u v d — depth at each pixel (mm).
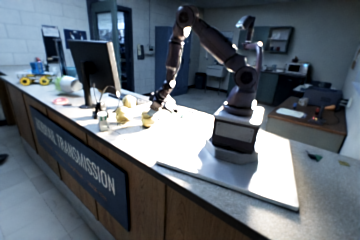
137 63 4725
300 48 4826
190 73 6576
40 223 1469
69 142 1227
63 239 1363
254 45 915
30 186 1827
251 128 654
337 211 546
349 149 1372
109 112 1203
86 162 1126
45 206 1621
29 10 2894
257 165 711
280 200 548
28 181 1889
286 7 4795
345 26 4211
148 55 4924
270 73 4843
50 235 1384
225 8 5746
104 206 1122
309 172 721
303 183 656
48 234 1391
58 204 1649
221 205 540
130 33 4329
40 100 1350
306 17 4597
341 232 481
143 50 4740
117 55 3315
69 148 1258
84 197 1371
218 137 719
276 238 454
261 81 5071
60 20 3235
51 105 1260
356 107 1677
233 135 687
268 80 4962
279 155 791
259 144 775
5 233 1377
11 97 2128
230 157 708
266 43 4991
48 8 3066
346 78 4076
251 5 5282
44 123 1486
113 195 999
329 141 1736
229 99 720
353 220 520
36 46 3078
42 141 1673
